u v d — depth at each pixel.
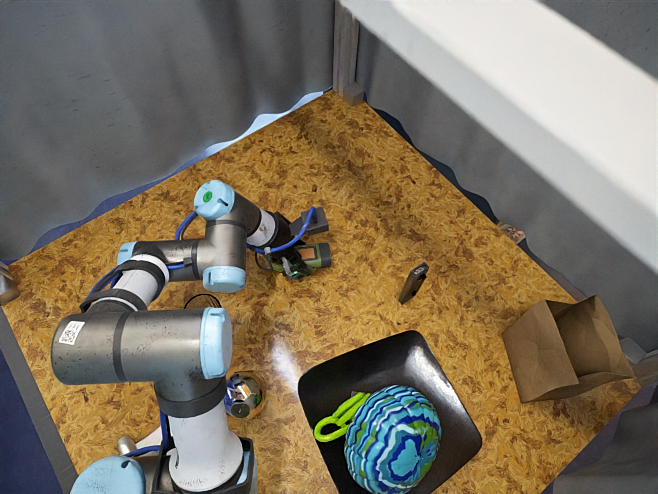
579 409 0.811
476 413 0.806
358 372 0.823
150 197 1.006
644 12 0.550
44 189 0.865
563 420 0.803
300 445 0.778
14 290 0.882
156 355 0.450
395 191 1.023
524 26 0.129
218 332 0.458
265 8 0.872
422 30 0.130
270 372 0.834
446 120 0.956
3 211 0.851
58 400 0.806
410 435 0.649
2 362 1.545
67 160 0.865
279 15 0.901
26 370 0.833
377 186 1.028
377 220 0.987
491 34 0.127
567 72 0.121
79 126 0.820
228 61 0.909
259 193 1.015
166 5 0.755
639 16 0.556
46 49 0.685
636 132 0.111
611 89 0.118
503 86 0.119
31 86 0.722
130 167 0.959
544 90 0.118
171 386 0.466
